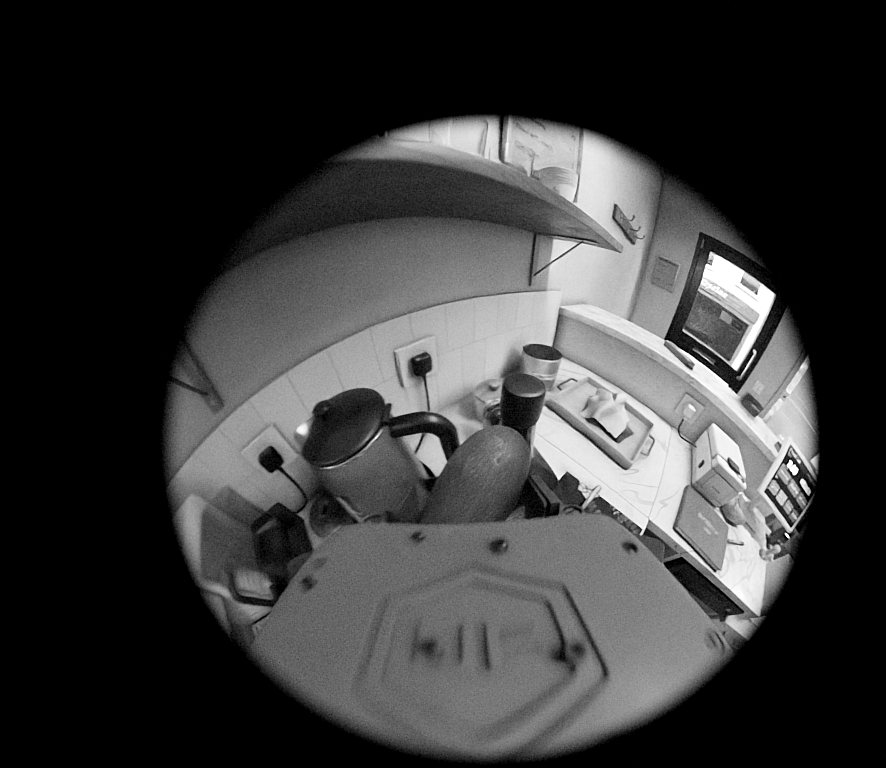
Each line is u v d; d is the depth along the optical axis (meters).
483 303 0.391
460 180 0.074
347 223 0.119
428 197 0.105
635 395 0.600
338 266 0.162
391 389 0.368
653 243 0.881
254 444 0.180
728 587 0.180
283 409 0.211
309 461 0.152
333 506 0.305
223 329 0.080
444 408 0.519
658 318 1.357
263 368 0.160
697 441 0.441
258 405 0.171
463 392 0.536
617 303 1.056
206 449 0.105
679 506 0.348
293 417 0.232
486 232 0.269
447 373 0.454
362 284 0.209
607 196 0.317
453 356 0.435
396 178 0.054
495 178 0.073
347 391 0.216
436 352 0.395
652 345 0.479
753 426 0.281
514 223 0.247
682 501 0.348
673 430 0.519
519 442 0.121
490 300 0.398
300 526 0.264
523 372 0.563
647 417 0.548
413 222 0.181
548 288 0.513
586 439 0.473
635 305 1.461
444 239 0.237
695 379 0.386
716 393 0.353
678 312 1.154
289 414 0.224
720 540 0.254
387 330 0.286
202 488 0.102
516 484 0.116
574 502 0.369
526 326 0.549
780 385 0.528
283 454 0.234
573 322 0.621
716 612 0.217
